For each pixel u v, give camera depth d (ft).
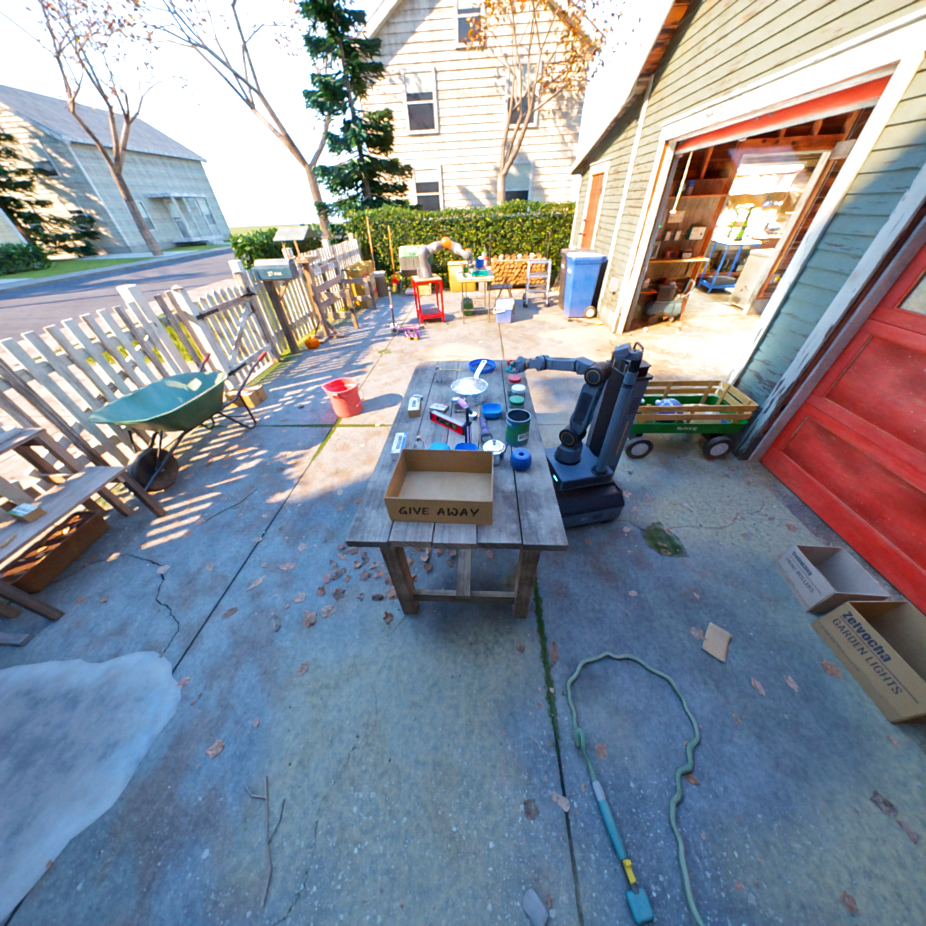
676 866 3.177
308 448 9.007
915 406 5.030
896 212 4.899
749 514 6.591
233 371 11.626
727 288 21.968
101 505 7.515
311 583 5.729
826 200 5.891
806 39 6.346
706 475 7.546
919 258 4.959
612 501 6.112
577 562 5.870
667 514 6.671
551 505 3.622
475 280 16.224
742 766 3.711
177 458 8.867
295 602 5.457
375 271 23.688
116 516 7.217
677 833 3.298
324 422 10.079
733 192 19.928
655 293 15.903
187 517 7.112
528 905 2.991
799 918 2.926
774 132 12.826
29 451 6.079
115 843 3.431
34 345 6.574
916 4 4.742
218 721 4.224
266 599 5.533
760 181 20.334
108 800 3.681
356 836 3.406
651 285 16.589
